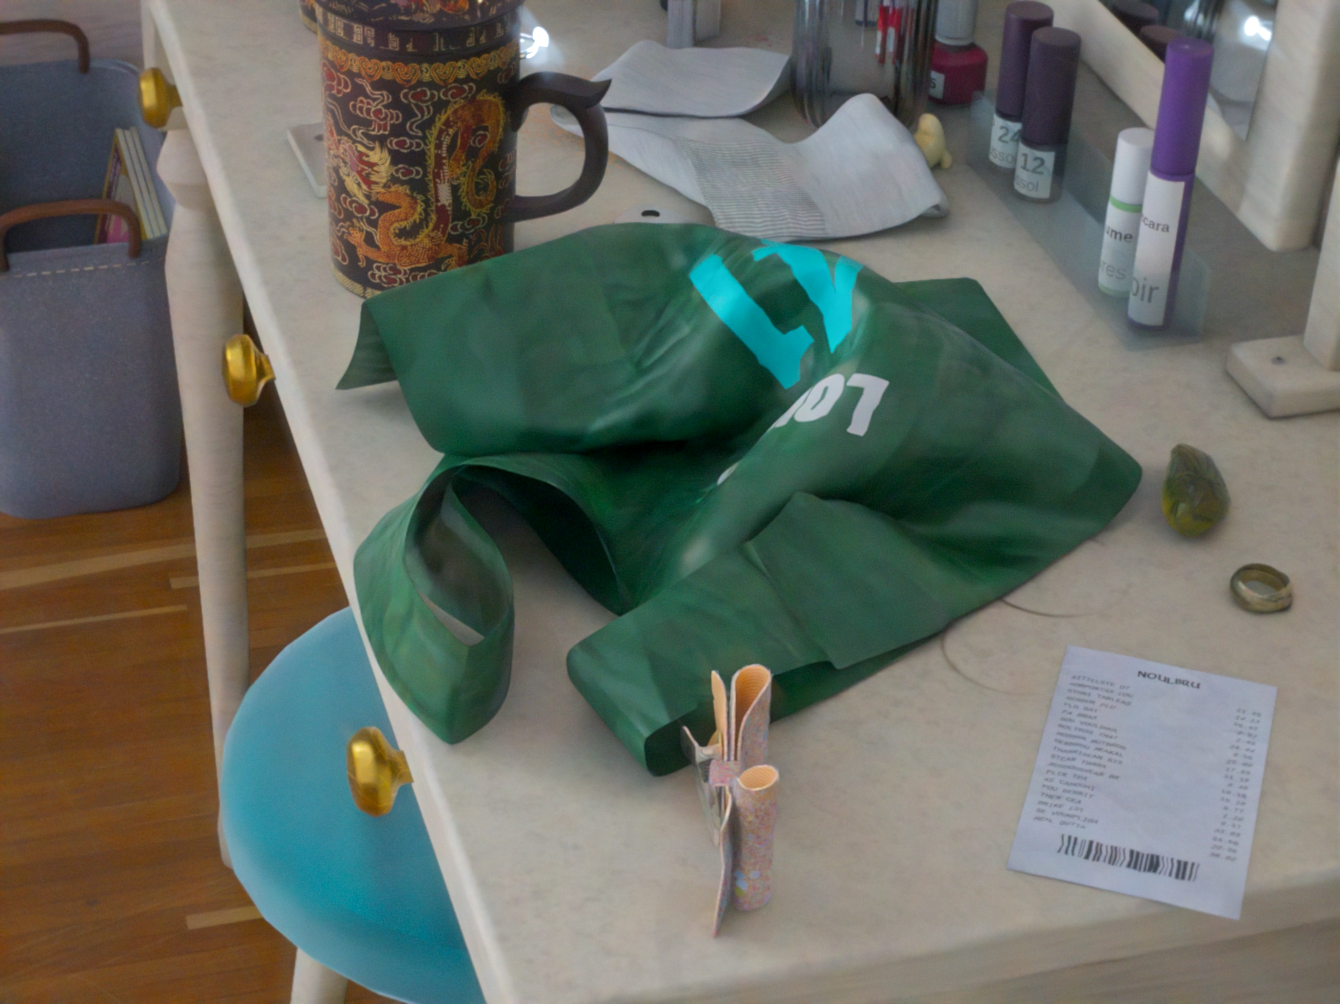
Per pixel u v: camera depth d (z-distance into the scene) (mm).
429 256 1090
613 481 993
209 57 1299
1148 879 829
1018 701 902
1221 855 839
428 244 1087
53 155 2476
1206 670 920
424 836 1292
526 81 1074
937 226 1182
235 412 1736
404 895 1262
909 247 1165
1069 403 1063
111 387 2229
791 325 986
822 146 1223
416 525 964
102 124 2474
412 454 1013
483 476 928
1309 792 868
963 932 807
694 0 1314
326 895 1270
